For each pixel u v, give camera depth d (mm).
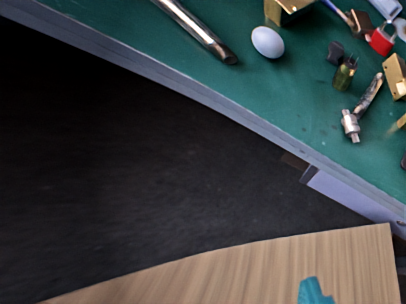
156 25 339
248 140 1075
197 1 376
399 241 1284
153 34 333
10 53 934
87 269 809
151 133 942
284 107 378
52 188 842
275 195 1047
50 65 945
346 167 397
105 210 846
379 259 469
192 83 336
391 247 493
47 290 791
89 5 323
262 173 1053
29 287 789
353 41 529
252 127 385
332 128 411
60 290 794
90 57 982
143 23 334
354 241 455
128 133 923
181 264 334
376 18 611
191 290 331
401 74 520
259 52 392
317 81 433
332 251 426
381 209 506
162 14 348
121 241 834
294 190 1097
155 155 921
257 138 1098
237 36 384
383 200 451
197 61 340
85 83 948
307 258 401
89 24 315
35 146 865
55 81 931
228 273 347
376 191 426
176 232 869
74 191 847
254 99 357
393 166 455
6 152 852
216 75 344
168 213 878
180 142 960
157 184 894
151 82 1007
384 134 474
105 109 933
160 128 956
